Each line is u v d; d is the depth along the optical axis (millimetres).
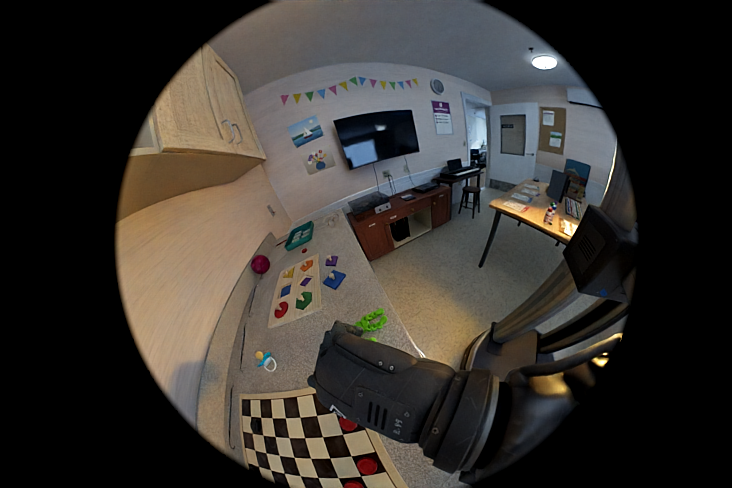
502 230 1398
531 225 521
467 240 1484
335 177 1365
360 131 1068
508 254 1097
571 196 433
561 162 809
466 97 1229
